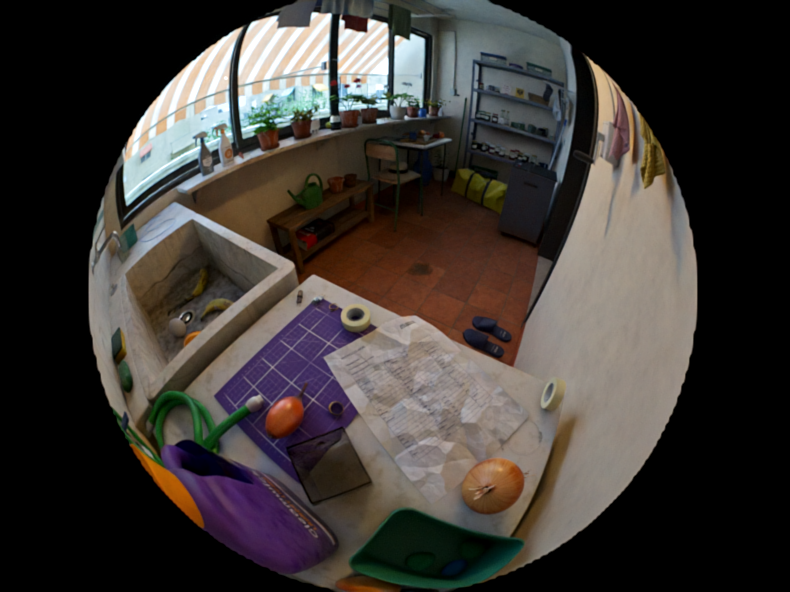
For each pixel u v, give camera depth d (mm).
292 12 460
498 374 408
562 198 1736
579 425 315
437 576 146
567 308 713
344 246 2186
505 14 933
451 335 1517
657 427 88
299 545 111
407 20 979
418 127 3021
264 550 71
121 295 473
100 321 265
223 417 327
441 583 107
